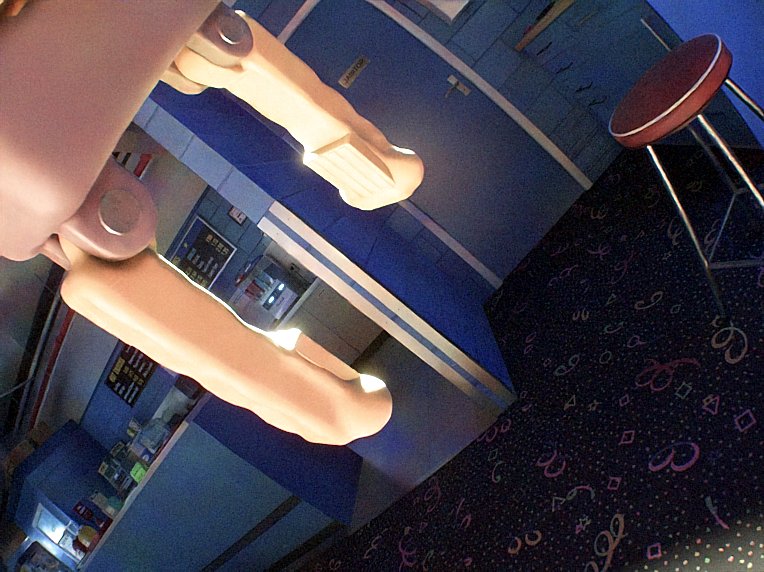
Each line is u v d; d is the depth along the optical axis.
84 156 0.062
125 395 5.523
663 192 1.672
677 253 1.353
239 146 1.778
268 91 0.128
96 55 0.063
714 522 0.651
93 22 0.062
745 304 0.937
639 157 2.089
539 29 1.759
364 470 2.445
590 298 1.703
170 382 5.363
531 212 2.550
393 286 1.708
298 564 2.175
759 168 1.148
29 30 0.052
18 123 0.051
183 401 5.415
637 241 1.642
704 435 0.825
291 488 2.011
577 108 2.319
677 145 1.782
